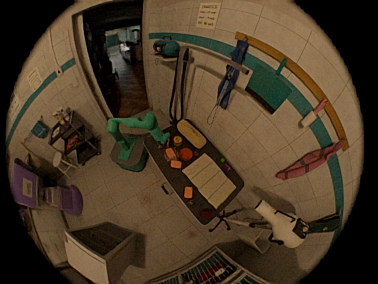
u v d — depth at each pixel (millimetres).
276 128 512
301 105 295
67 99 655
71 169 1144
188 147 1015
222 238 1041
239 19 242
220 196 810
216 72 679
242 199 1201
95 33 2136
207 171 912
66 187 835
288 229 229
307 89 216
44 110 391
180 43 726
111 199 1129
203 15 355
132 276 488
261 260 473
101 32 1260
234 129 850
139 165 1268
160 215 1157
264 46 276
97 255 232
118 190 1220
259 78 408
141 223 1054
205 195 803
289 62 221
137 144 1301
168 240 983
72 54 328
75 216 740
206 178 874
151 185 1347
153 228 1047
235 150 957
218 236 1059
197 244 984
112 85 2465
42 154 564
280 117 455
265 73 356
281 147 525
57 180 917
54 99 474
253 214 1098
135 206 1160
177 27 591
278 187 635
